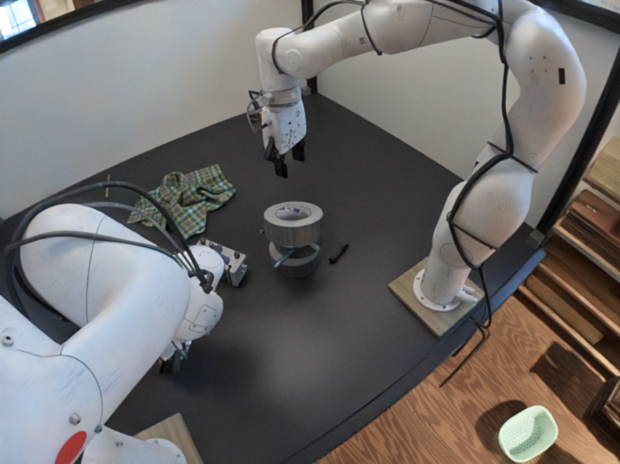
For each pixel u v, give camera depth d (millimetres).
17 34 714
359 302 747
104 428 323
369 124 1333
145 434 519
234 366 643
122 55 1007
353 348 666
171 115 1264
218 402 586
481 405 1284
